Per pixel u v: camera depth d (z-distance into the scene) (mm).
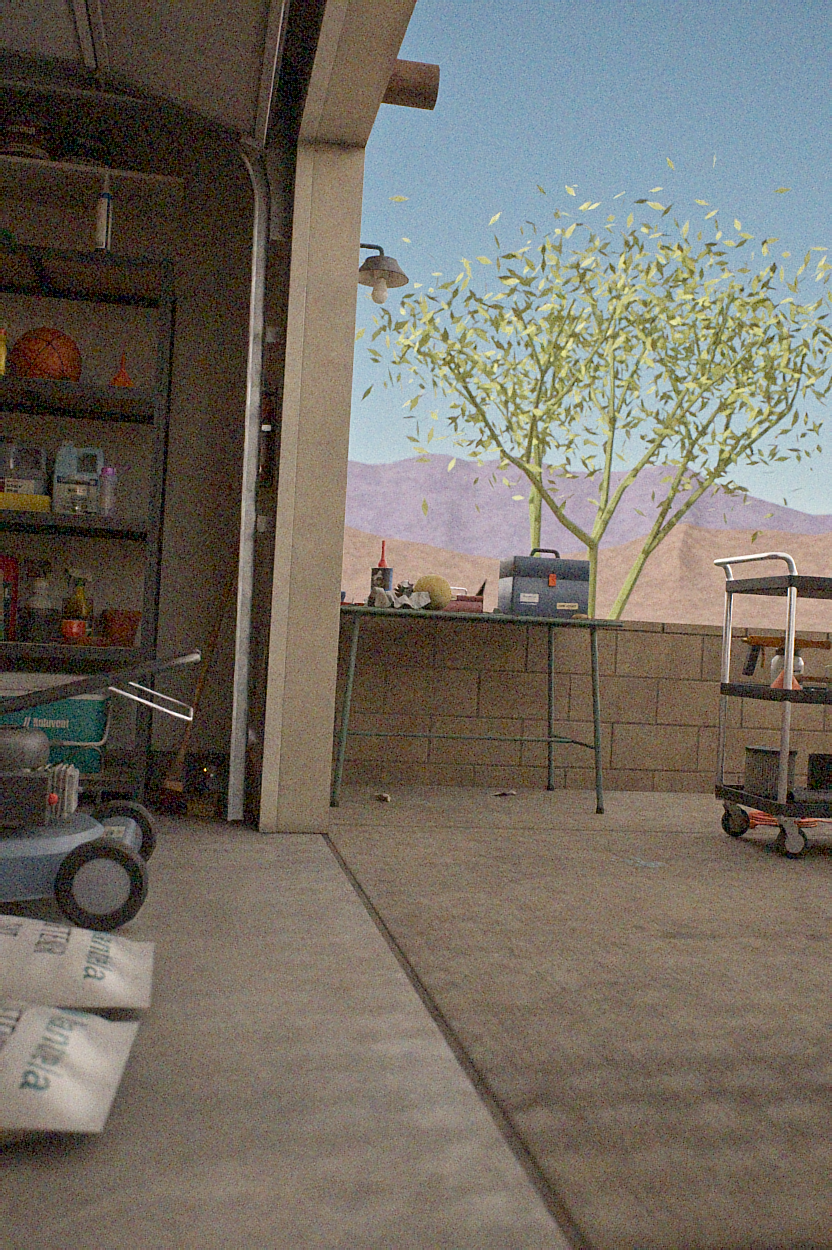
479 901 2666
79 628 3880
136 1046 1631
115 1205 1182
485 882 2882
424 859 3141
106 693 3912
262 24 2806
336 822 3684
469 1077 1589
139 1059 1583
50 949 1762
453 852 3270
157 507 3727
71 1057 1413
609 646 4931
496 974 2083
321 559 3468
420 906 2584
